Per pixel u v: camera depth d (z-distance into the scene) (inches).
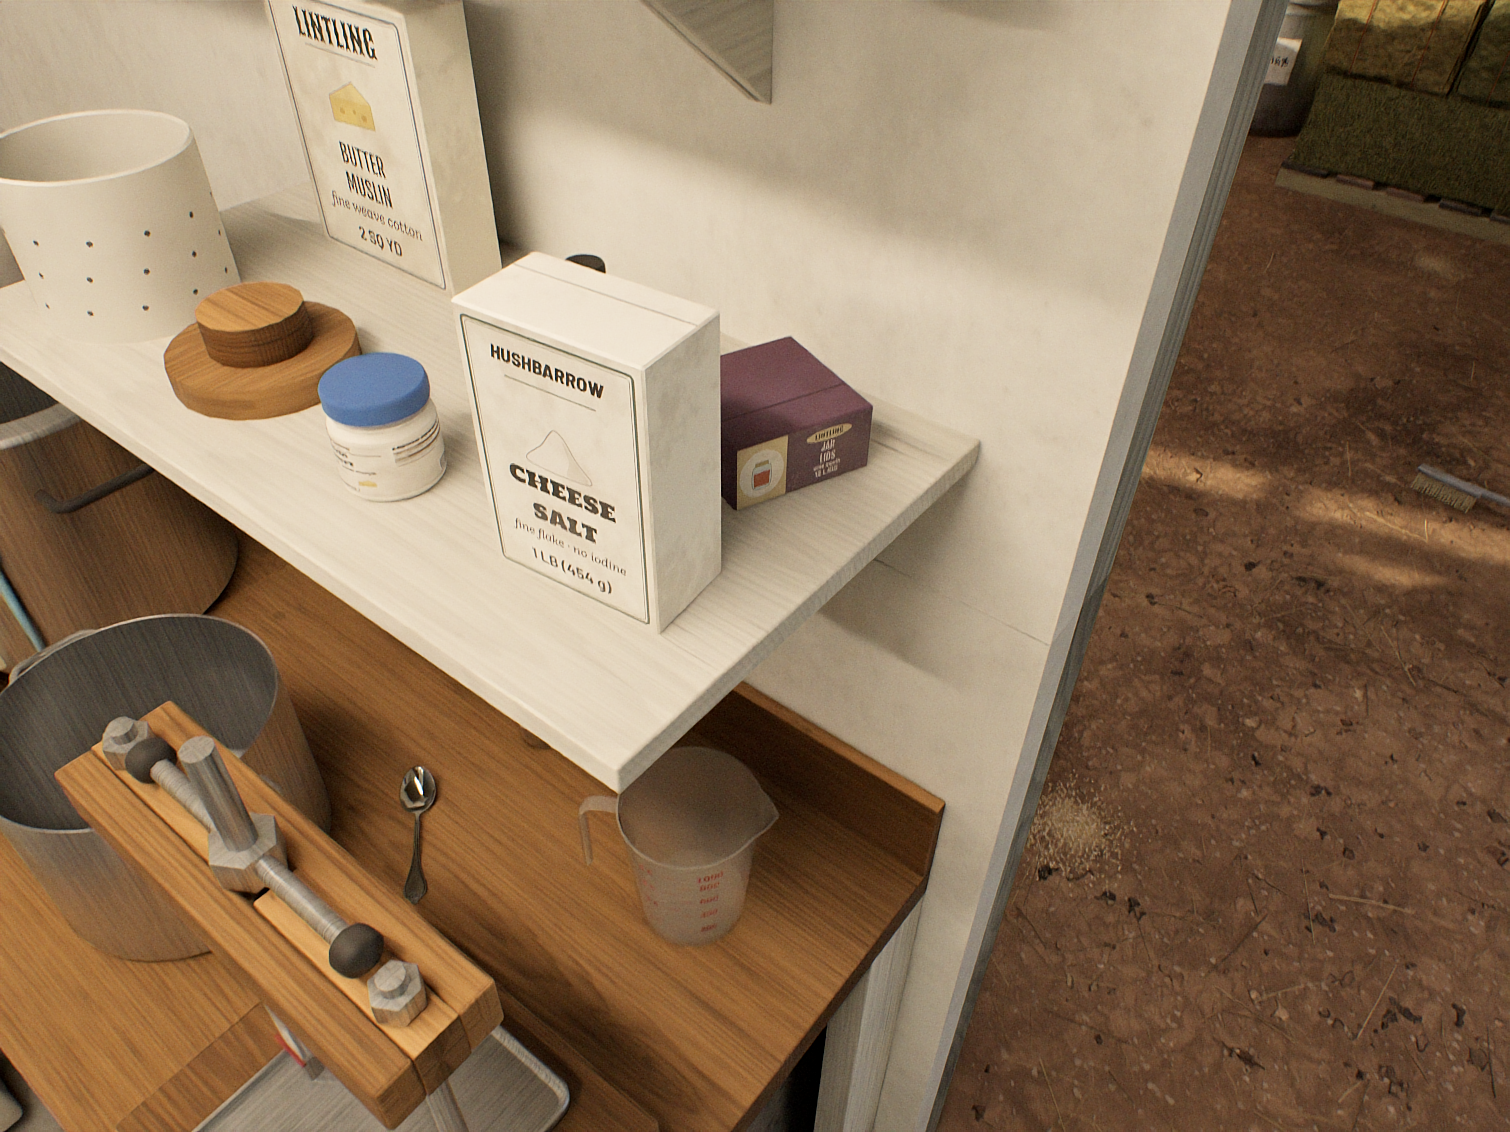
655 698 20.95
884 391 28.85
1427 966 74.71
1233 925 76.77
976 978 46.53
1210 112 20.93
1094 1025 71.18
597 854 39.28
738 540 24.51
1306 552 107.36
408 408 24.05
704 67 27.00
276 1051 31.64
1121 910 77.50
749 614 22.73
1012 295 24.95
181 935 34.93
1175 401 127.39
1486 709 92.37
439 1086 20.20
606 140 30.39
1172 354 26.85
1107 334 23.98
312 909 20.19
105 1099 32.63
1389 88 160.26
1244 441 121.51
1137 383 25.30
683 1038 34.32
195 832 22.42
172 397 28.41
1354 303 146.26
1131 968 74.21
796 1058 34.92
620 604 22.26
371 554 23.93
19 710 35.45
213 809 20.03
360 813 40.42
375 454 24.29
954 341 26.62
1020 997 72.52
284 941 20.66
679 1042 34.23
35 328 30.91
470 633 22.17
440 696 44.76
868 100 24.64
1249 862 80.66
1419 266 154.91
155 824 22.55
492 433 21.29
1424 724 91.00
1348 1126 66.72
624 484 19.98
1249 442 121.38
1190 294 25.74
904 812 37.33
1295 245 159.32
